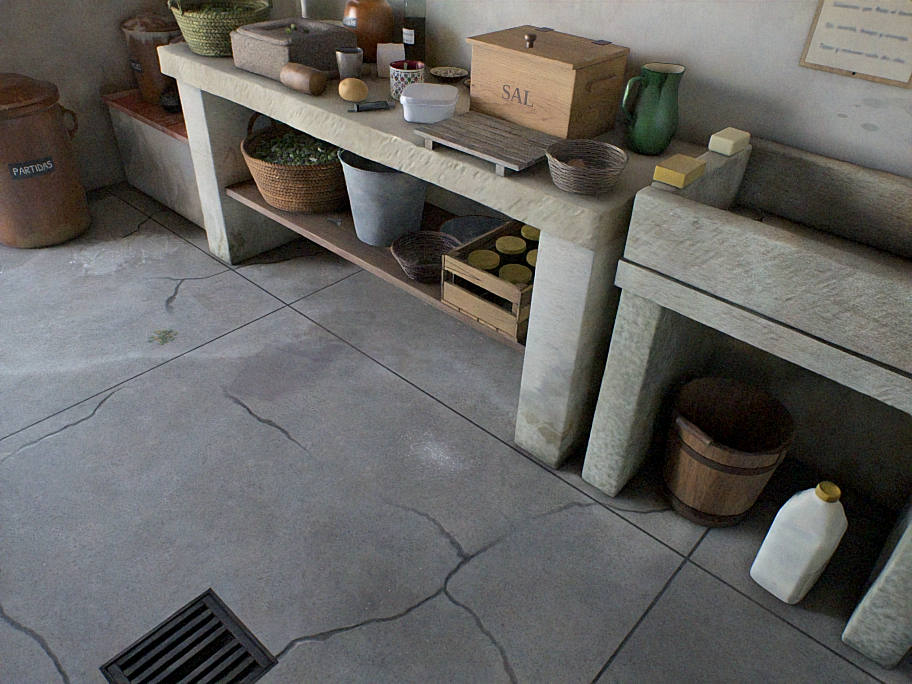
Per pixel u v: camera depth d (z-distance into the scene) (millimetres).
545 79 1644
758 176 1641
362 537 1701
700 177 1443
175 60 2270
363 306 2535
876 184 1479
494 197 1577
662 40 1728
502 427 2041
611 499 1833
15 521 1697
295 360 2260
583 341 1661
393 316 2490
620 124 1864
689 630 1533
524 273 1832
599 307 1648
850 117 1519
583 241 1459
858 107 1501
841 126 1539
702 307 1367
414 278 2049
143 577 1586
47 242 2778
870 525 1797
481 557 1667
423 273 2003
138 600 1538
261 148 2458
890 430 1756
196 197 2882
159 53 2327
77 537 1667
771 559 1575
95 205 3115
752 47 1594
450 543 1697
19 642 1448
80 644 1450
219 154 2480
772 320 1287
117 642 1457
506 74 1715
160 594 1552
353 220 2375
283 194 2343
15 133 2512
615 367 1630
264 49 2023
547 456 1903
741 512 1741
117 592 1552
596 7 1807
